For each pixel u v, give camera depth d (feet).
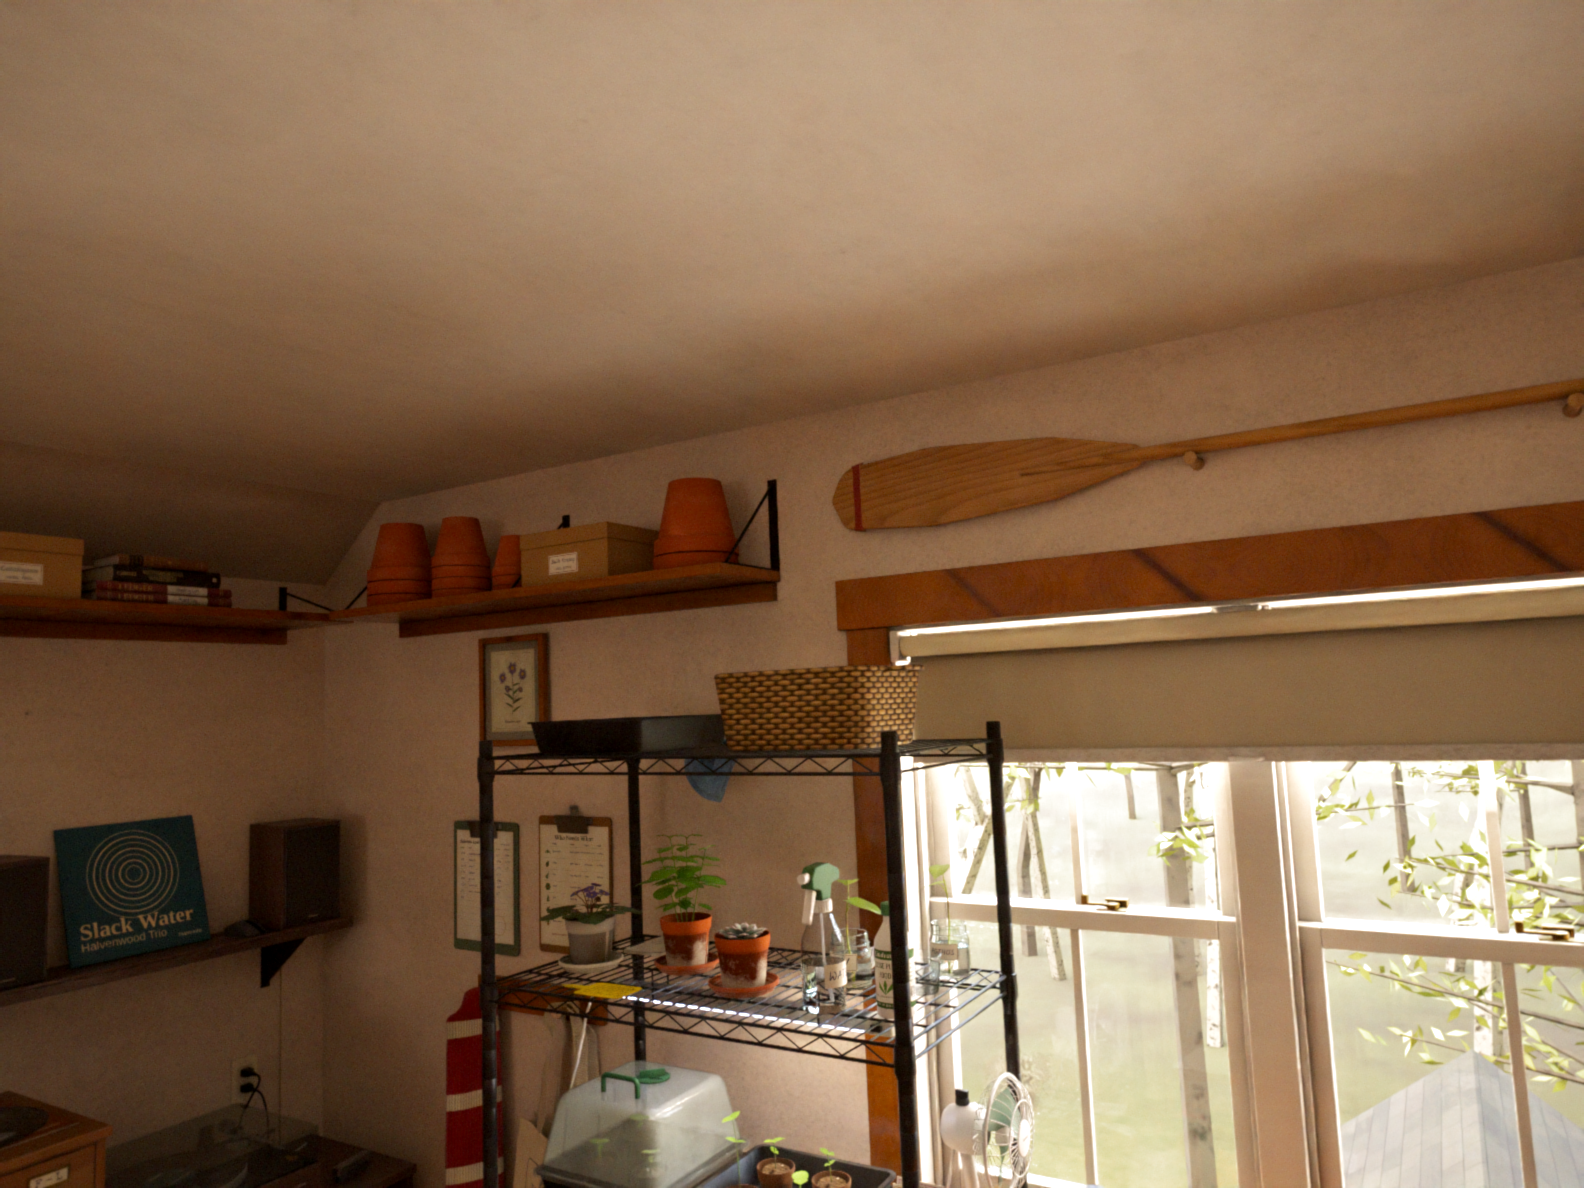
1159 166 4.025
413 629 9.250
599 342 5.705
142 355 5.625
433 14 2.989
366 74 3.254
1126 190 4.208
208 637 8.995
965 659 6.636
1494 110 3.722
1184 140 3.841
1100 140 3.818
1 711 7.714
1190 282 5.192
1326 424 5.468
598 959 6.406
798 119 3.602
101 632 8.277
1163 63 3.363
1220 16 3.138
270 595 9.579
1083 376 6.316
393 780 9.361
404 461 8.174
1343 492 5.545
